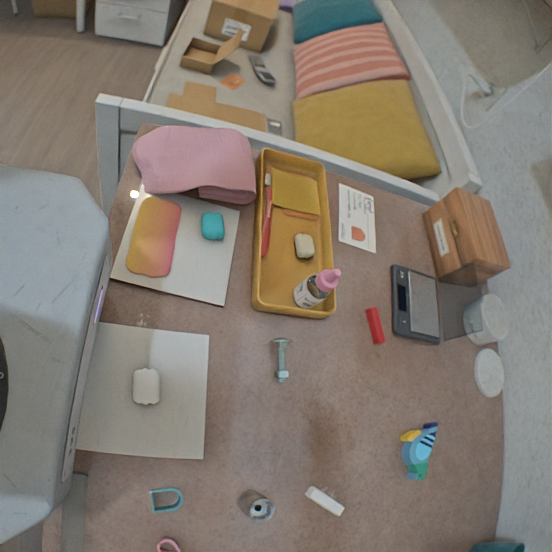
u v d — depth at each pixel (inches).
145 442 13.79
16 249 9.74
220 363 16.49
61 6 64.92
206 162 19.72
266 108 42.99
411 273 21.52
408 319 20.01
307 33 51.52
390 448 16.66
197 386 15.47
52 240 10.20
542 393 17.18
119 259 17.02
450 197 22.32
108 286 16.61
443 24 33.22
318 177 22.91
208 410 15.37
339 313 19.43
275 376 16.42
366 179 28.33
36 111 54.77
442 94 32.31
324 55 43.50
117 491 12.75
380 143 33.07
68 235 10.42
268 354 17.31
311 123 38.39
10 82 56.20
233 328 17.43
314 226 21.47
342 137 35.07
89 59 63.83
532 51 20.16
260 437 15.40
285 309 17.47
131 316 16.31
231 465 14.50
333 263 20.81
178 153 19.77
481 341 20.73
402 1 42.75
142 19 63.65
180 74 41.98
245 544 12.93
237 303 18.06
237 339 17.23
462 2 29.18
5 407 7.79
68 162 52.10
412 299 20.62
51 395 8.36
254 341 17.42
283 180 22.12
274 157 22.38
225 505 13.60
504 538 14.45
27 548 28.35
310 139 37.29
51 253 10.02
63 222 10.55
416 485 15.98
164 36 68.11
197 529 12.81
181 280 17.45
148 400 14.07
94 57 64.45
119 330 15.60
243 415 15.67
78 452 13.03
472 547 14.44
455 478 16.65
